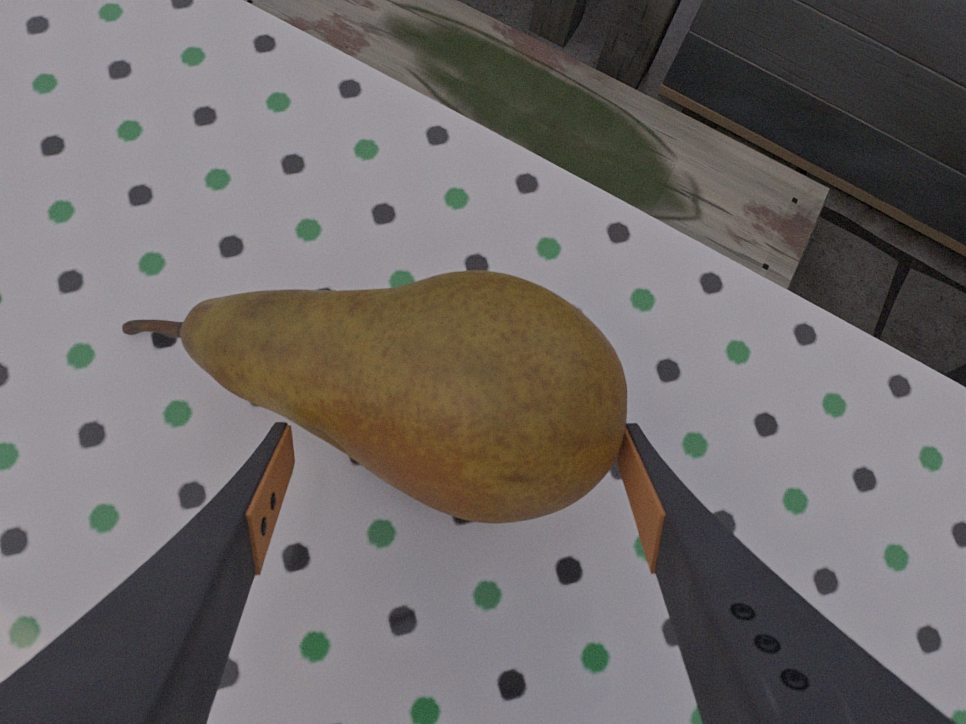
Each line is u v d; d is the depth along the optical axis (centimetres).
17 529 22.2
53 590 21.8
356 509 23.3
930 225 110.8
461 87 105.3
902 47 88.3
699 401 25.3
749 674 12.1
